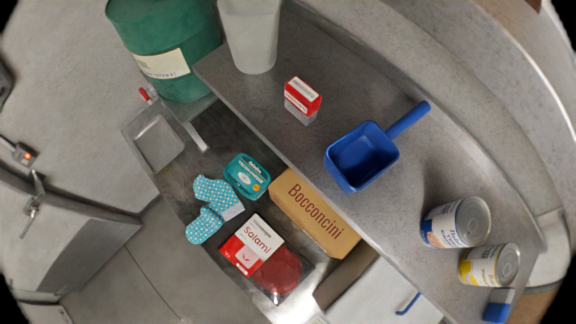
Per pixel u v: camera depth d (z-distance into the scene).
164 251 1.622
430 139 0.440
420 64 0.411
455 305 0.323
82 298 1.398
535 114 0.066
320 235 0.659
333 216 0.679
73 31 0.531
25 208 0.617
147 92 0.716
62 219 0.898
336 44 0.519
